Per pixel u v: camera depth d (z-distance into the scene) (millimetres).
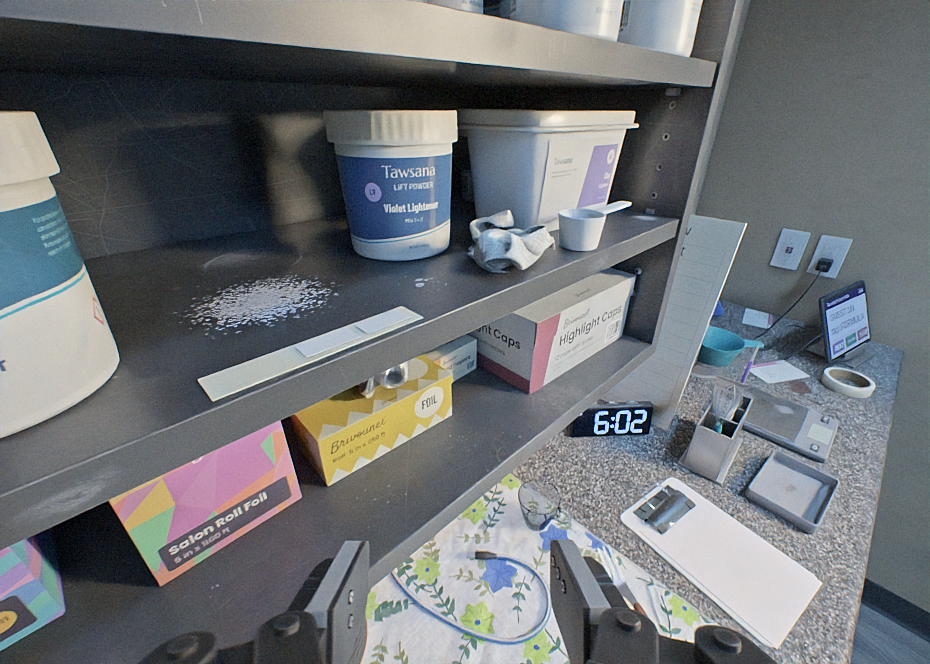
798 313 1292
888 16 972
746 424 850
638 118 484
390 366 242
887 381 1010
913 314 1110
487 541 632
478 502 695
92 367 184
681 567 596
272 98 406
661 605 553
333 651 97
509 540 634
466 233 427
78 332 176
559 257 361
